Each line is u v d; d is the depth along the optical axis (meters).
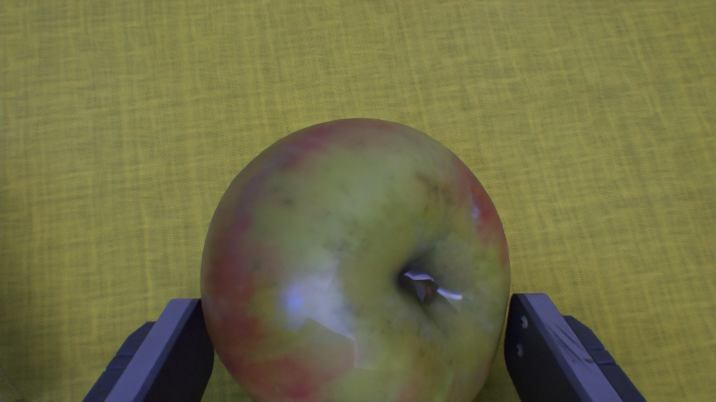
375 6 0.167
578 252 0.147
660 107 0.159
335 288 0.076
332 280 0.076
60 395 0.134
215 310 0.086
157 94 0.157
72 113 0.155
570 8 0.168
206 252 0.093
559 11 0.168
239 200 0.089
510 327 0.106
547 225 0.149
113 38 0.162
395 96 0.159
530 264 0.145
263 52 0.162
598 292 0.144
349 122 0.095
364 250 0.079
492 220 0.096
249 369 0.083
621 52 0.164
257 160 0.097
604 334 0.141
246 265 0.080
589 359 0.082
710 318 0.142
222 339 0.086
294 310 0.076
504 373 0.138
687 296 0.144
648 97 0.160
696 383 0.138
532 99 0.159
